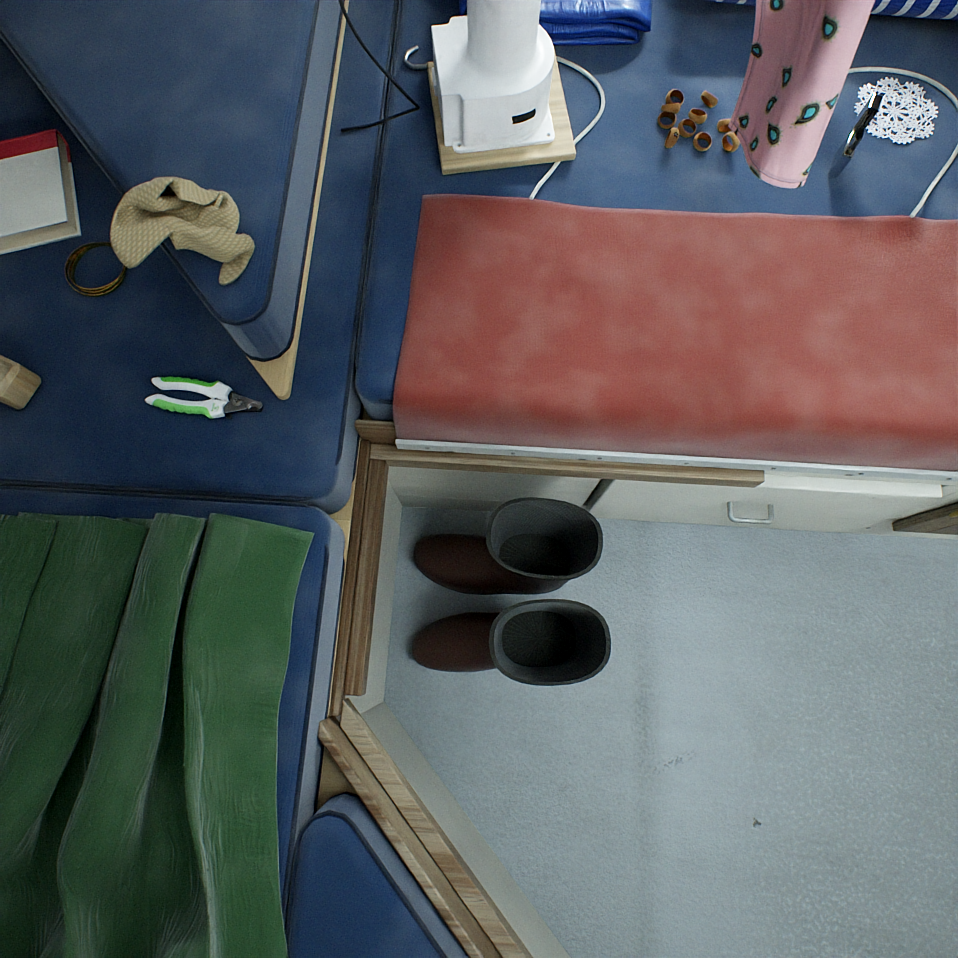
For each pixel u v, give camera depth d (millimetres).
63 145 802
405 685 1167
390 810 691
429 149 811
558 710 1156
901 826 1108
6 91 834
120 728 578
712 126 820
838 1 516
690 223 781
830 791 1122
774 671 1174
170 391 725
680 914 1073
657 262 767
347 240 777
